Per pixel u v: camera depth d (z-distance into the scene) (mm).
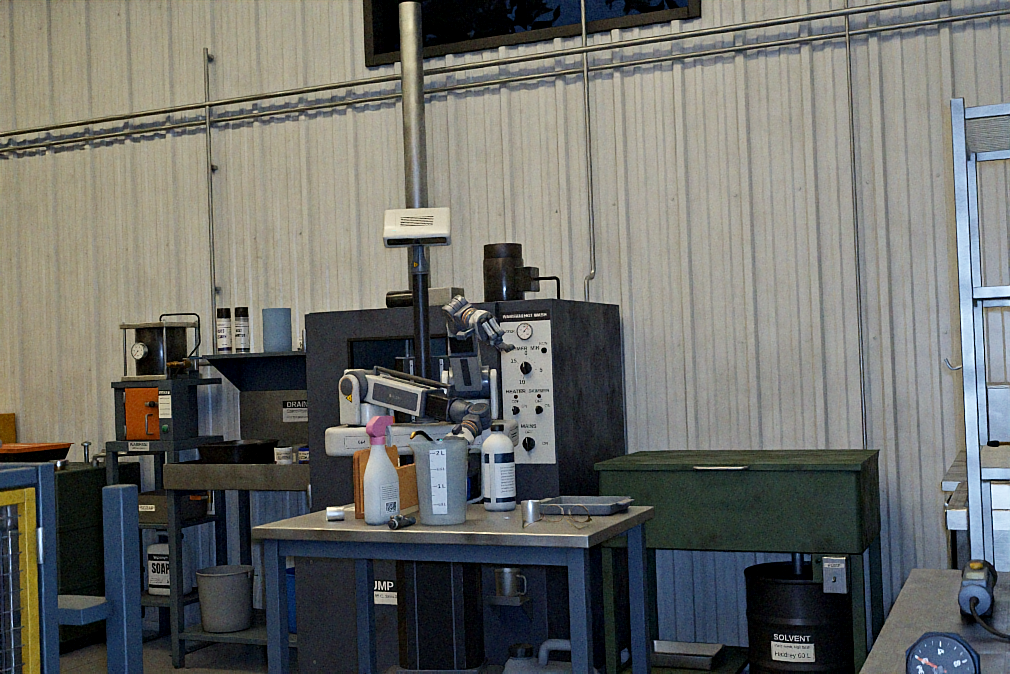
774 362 4871
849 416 4760
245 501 5767
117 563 1856
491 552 2797
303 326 5768
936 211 4635
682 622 5019
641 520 3041
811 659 4222
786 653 4247
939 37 4622
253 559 5875
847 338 4764
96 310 6258
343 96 5685
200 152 6003
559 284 4872
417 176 5279
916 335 4662
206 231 5995
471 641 3980
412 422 3928
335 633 4530
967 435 2259
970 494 2257
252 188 5887
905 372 4677
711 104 4985
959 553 2875
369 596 3431
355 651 4495
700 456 4565
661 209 5061
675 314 5042
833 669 4226
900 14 4687
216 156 5959
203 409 5997
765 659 4304
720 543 4239
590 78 5196
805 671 4218
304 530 2966
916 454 4653
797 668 4227
